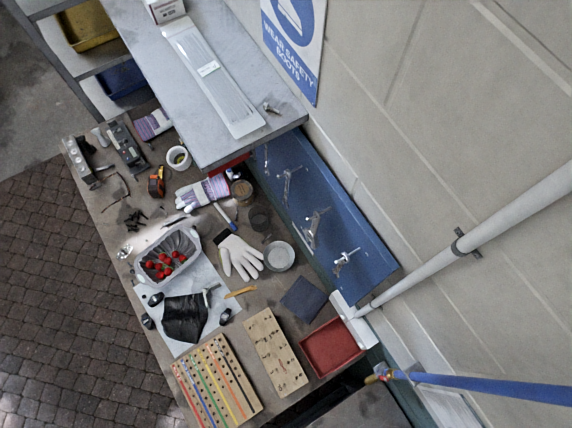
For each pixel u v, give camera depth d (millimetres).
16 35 3166
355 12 455
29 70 3037
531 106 311
